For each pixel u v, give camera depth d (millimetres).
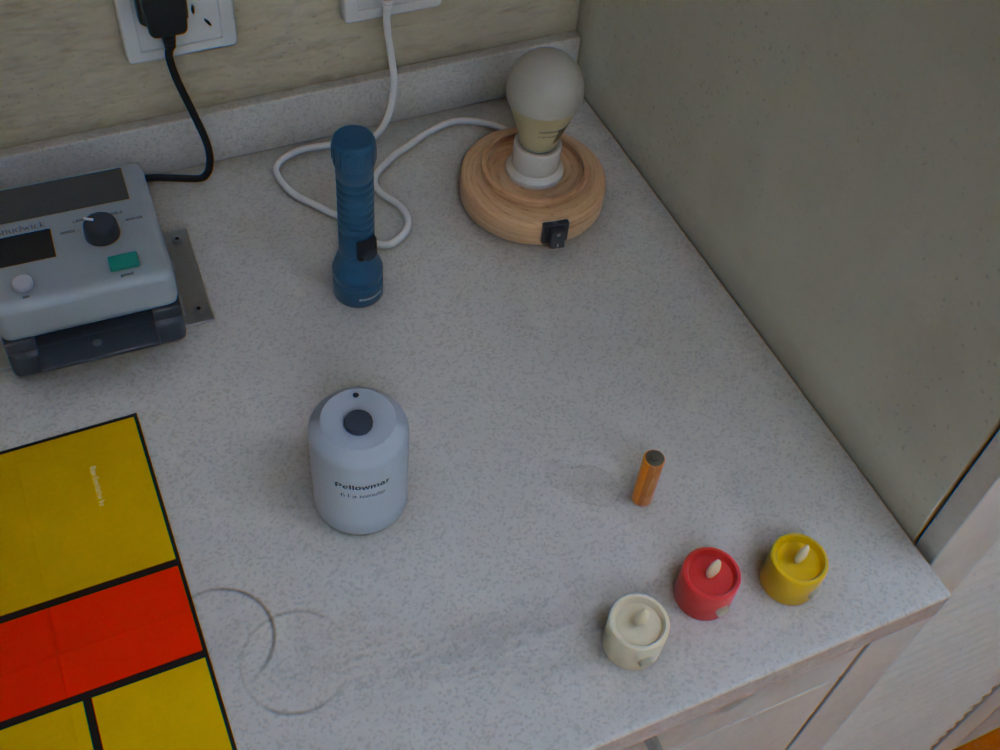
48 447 752
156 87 876
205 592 696
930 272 671
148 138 894
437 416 793
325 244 890
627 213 937
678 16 849
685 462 784
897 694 1057
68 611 681
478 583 714
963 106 611
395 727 652
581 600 711
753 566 736
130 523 721
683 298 881
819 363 804
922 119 642
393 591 706
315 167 945
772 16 744
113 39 831
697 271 901
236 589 699
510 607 705
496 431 788
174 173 928
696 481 774
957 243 644
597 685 677
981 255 629
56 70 831
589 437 791
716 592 693
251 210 907
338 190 773
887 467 763
